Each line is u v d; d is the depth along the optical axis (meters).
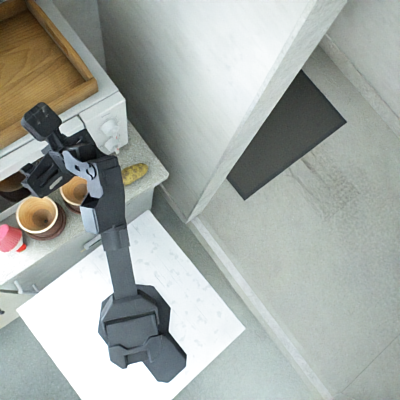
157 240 1.189
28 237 1.007
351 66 2.315
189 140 1.256
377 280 2.076
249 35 0.694
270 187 2.125
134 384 1.075
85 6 1.206
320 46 2.423
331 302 2.006
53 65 0.850
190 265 1.184
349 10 2.122
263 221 2.068
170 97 1.177
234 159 1.232
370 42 2.129
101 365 1.075
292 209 2.110
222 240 2.007
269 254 2.025
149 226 1.197
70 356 1.070
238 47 0.743
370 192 2.209
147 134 1.629
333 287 2.029
